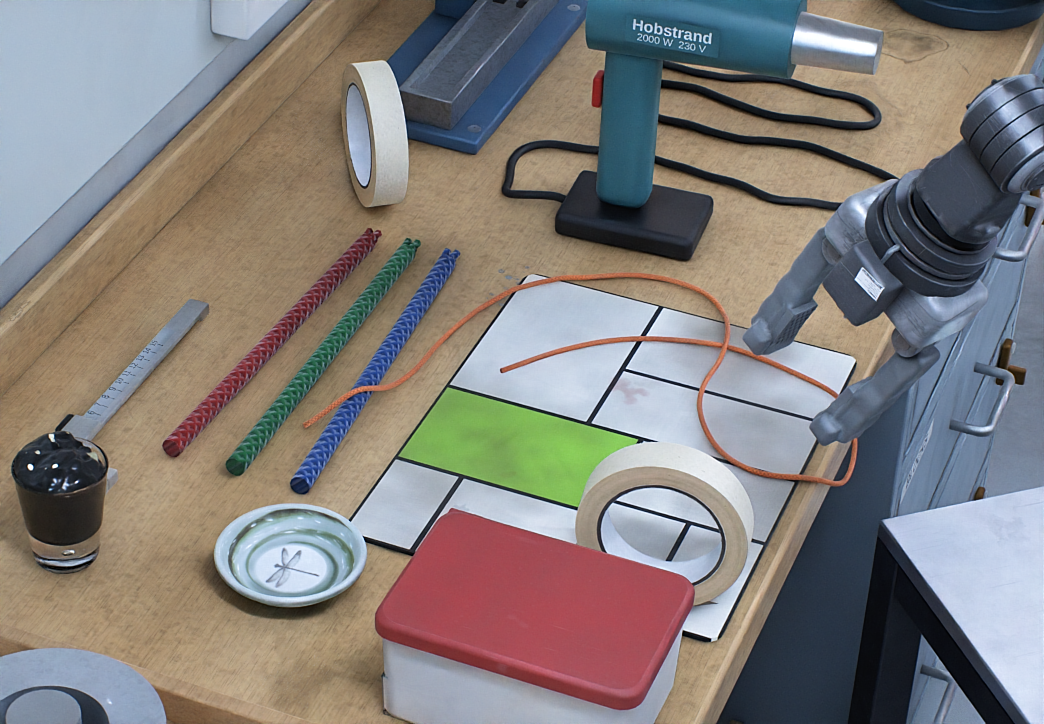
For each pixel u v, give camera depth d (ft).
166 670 5.162
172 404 5.879
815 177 6.813
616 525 5.578
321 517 5.472
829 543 7.231
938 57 7.379
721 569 5.274
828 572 7.287
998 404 7.979
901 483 7.169
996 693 6.195
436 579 5.022
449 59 7.038
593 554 5.105
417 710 5.027
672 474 5.166
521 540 5.130
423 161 6.789
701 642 5.302
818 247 4.727
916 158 6.916
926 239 4.466
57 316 6.027
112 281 6.271
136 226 6.310
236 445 5.767
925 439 7.410
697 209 6.533
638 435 5.843
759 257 6.487
